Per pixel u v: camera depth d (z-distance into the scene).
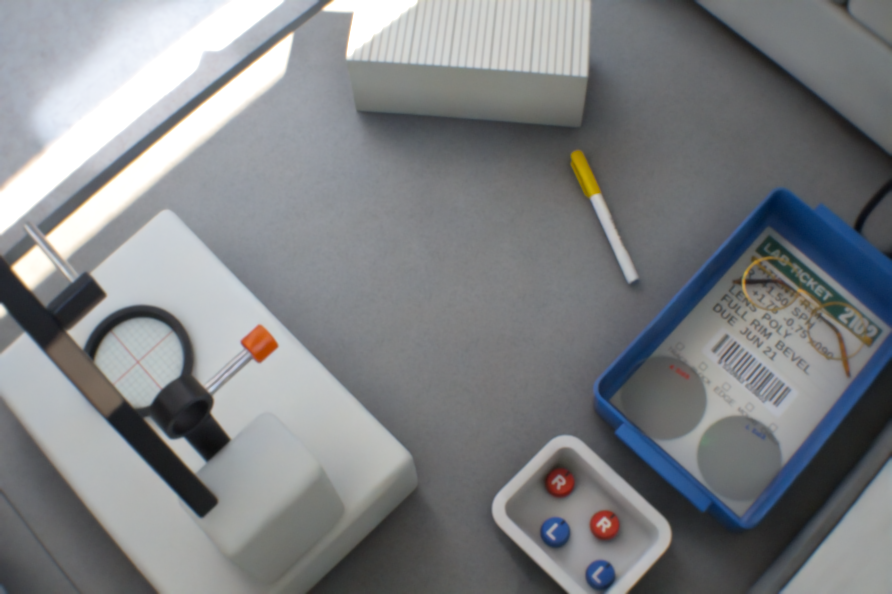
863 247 0.858
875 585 0.433
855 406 0.851
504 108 0.941
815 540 0.710
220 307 0.805
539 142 0.953
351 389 0.867
